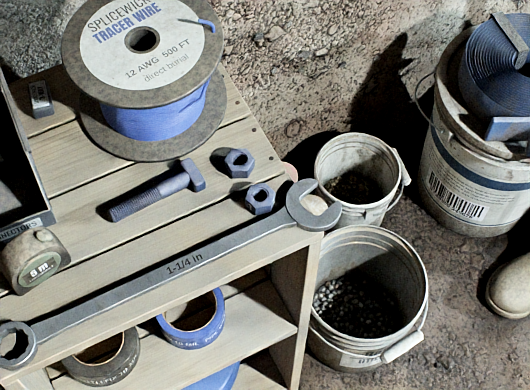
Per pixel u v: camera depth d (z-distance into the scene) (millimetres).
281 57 1482
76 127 995
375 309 1583
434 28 1653
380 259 1537
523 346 1590
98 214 934
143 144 975
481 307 1633
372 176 1726
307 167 1781
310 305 1126
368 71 1649
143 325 1185
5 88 930
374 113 1742
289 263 1070
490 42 1415
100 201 943
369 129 1770
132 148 972
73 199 944
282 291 1185
